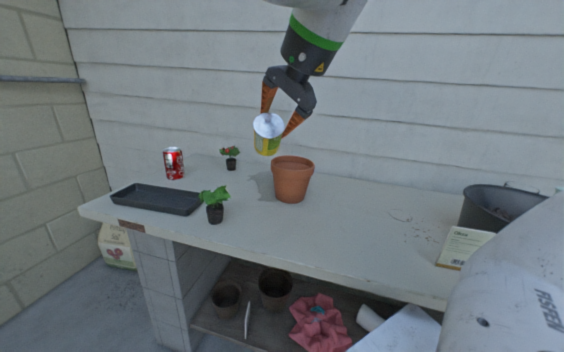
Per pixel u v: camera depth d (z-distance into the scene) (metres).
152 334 1.014
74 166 1.199
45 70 1.020
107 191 1.405
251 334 0.852
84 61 1.105
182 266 0.764
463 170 0.840
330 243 0.535
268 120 0.524
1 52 0.881
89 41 1.060
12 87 0.925
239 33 0.870
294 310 0.931
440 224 0.646
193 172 0.886
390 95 0.810
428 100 0.784
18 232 1.016
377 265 0.477
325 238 0.551
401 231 0.601
